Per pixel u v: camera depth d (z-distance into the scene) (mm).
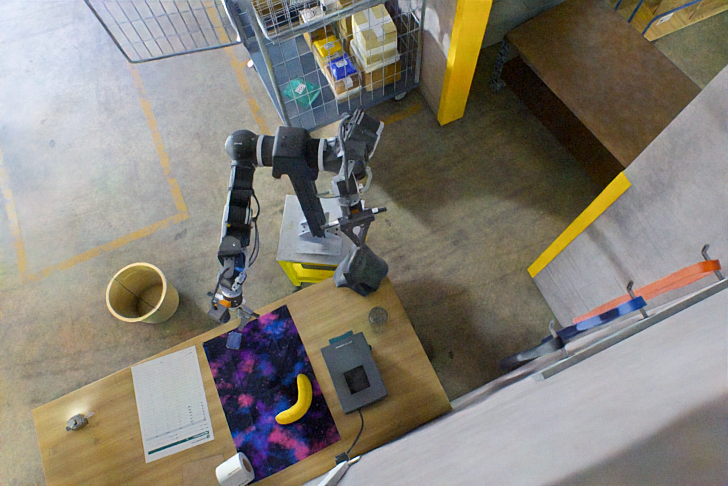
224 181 2809
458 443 640
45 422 1501
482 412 922
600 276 1934
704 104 1173
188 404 1509
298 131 1471
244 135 1493
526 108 2934
